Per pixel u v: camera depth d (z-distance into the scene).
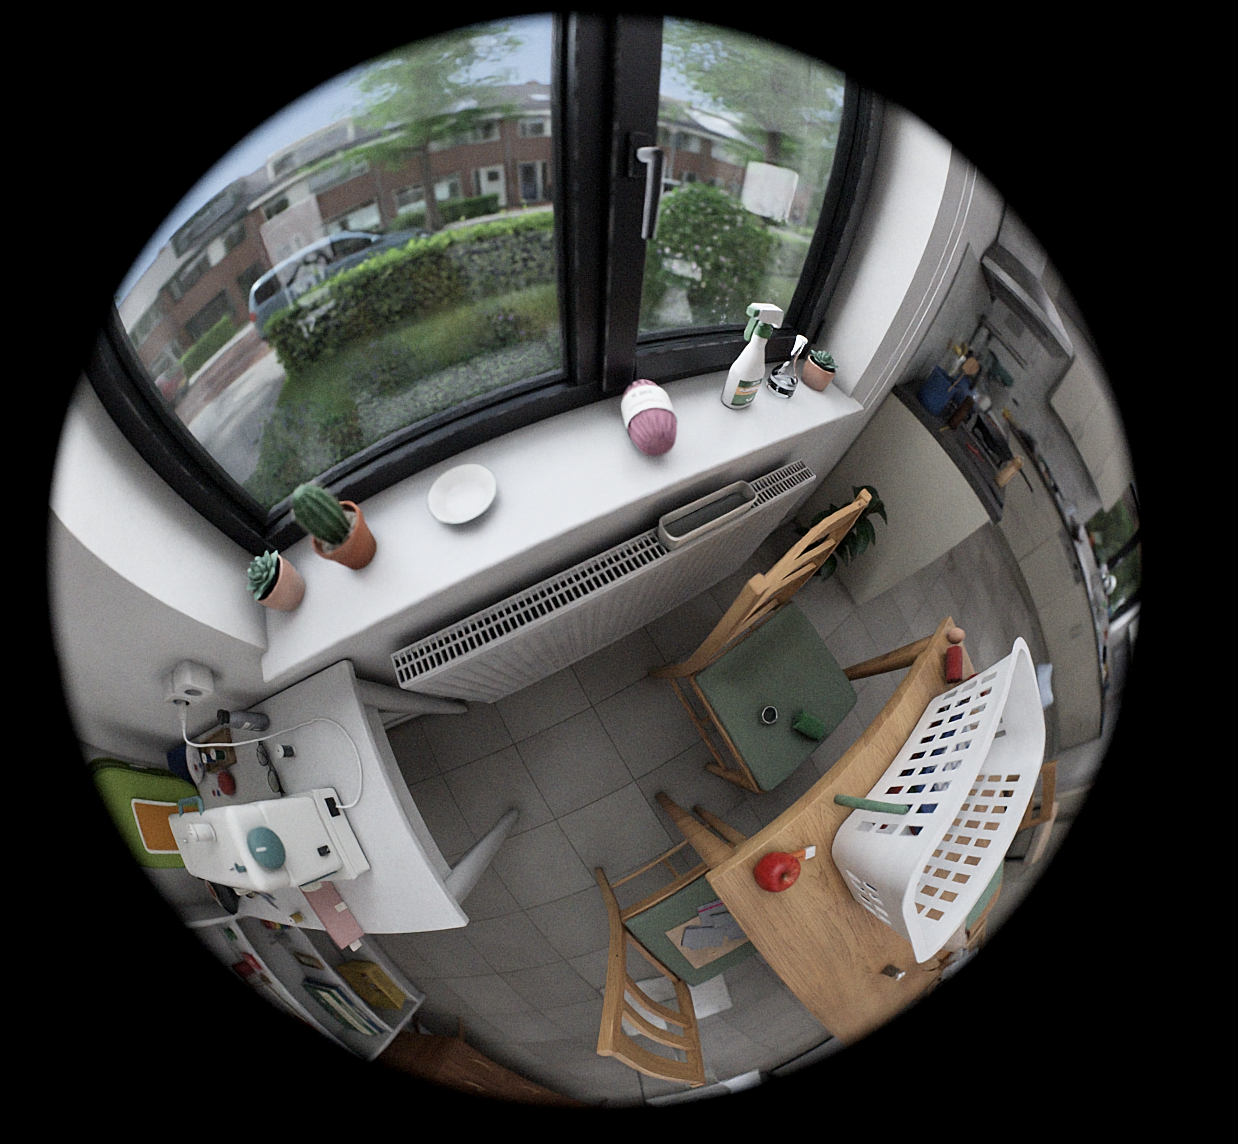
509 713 1.159
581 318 0.413
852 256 0.399
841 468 1.167
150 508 0.149
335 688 0.484
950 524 0.746
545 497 0.485
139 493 0.124
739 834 0.651
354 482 0.442
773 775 0.660
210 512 0.277
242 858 0.119
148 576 0.138
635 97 0.101
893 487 0.952
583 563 0.627
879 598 1.368
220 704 0.360
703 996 0.497
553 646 0.774
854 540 1.045
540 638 0.681
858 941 0.206
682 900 0.517
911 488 0.872
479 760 1.073
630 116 0.130
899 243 0.265
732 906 0.329
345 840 0.326
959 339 0.679
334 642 0.380
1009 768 0.205
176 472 0.190
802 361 0.723
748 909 0.321
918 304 0.389
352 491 0.452
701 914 0.487
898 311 0.398
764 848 0.379
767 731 0.713
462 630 0.567
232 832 0.133
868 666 0.843
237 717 0.344
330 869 0.247
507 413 0.506
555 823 0.978
